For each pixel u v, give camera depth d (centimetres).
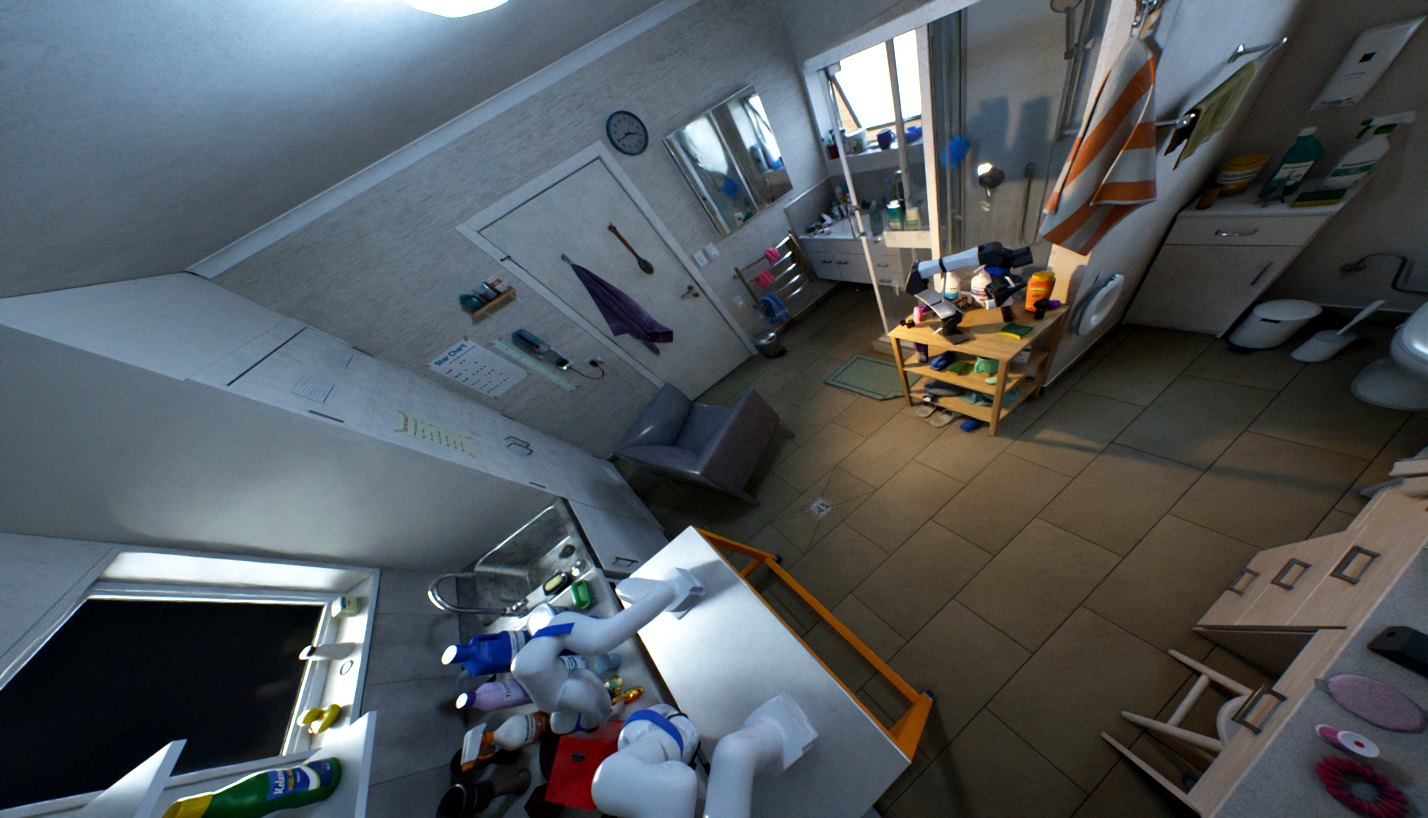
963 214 233.0
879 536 184.2
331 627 128.2
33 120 44.4
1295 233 134.8
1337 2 107.5
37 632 79.3
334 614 126.0
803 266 294.5
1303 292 165.9
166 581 109.4
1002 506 171.0
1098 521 152.8
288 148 91.3
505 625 138.0
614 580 145.9
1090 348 200.6
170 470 99.7
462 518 156.0
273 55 57.4
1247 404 159.0
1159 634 125.6
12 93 40.0
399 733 104.3
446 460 138.8
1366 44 106.6
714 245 254.1
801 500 215.5
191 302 124.3
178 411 94.6
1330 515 127.9
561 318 225.2
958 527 172.5
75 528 95.9
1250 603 103.5
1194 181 142.5
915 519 182.7
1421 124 115.3
